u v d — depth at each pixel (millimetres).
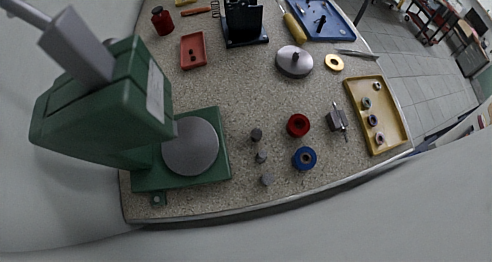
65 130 67
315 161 239
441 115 1145
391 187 157
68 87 73
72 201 135
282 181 249
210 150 234
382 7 1675
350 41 337
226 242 151
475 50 893
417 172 154
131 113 77
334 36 325
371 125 266
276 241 128
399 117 269
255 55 317
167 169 234
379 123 272
